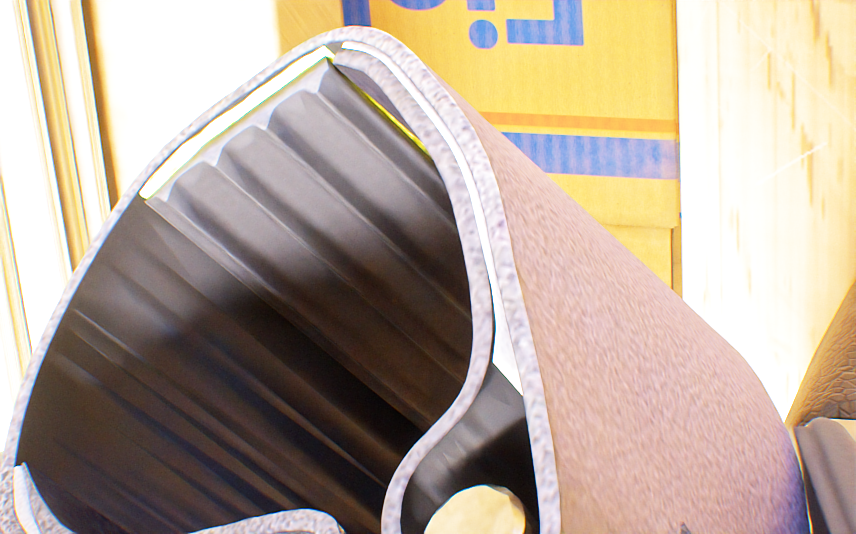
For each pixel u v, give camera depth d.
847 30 0.263
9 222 0.247
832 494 0.112
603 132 0.983
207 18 0.249
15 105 0.240
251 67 0.250
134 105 0.258
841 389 0.234
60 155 0.251
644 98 0.969
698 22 0.270
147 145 0.260
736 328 0.285
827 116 0.269
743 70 0.270
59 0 0.247
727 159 0.276
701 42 0.271
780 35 0.267
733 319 0.285
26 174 0.243
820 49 0.266
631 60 0.964
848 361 0.241
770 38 0.267
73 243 0.255
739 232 0.279
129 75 0.257
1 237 0.245
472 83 0.998
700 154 0.277
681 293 1.023
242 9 0.247
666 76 0.961
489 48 0.987
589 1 0.960
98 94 0.259
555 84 0.982
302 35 0.256
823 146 0.271
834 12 0.263
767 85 0.270
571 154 0.993
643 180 0.985
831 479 0.113
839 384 0.236
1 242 0.245
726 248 0.281
